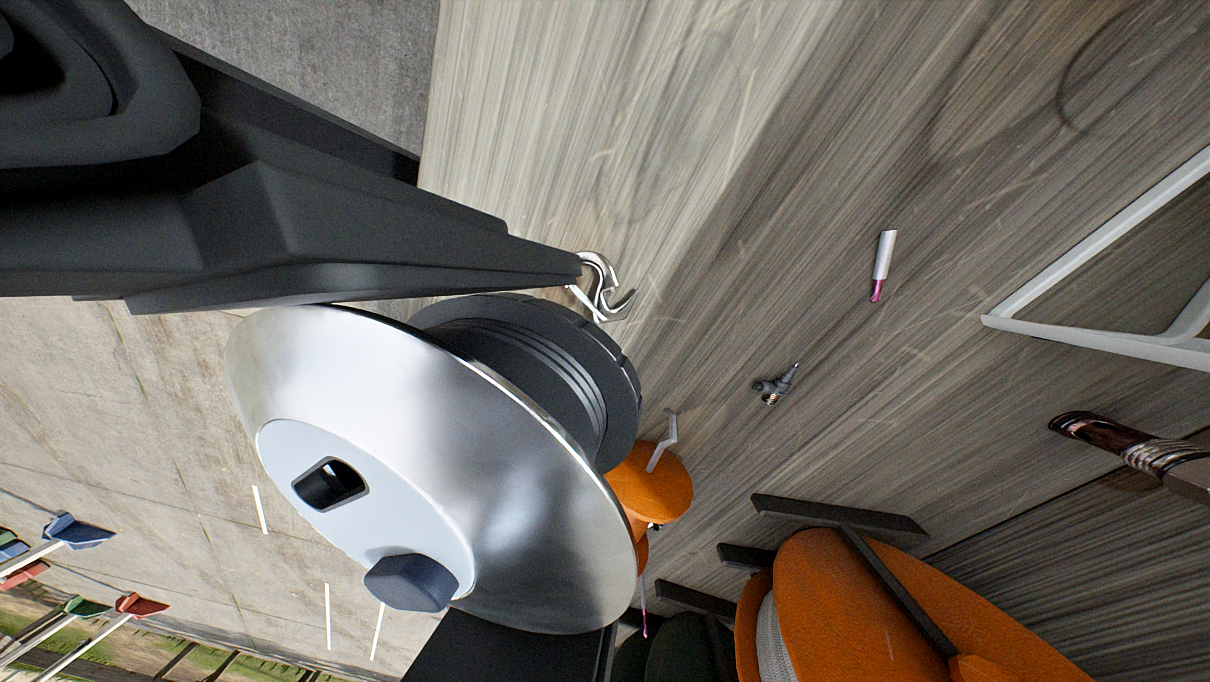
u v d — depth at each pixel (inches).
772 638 7.33
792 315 6.69
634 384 2.14
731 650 11.50
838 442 8.22
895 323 6.52
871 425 7.84
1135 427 7.05
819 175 5.41
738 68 4.86
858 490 8.99
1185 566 6.37
